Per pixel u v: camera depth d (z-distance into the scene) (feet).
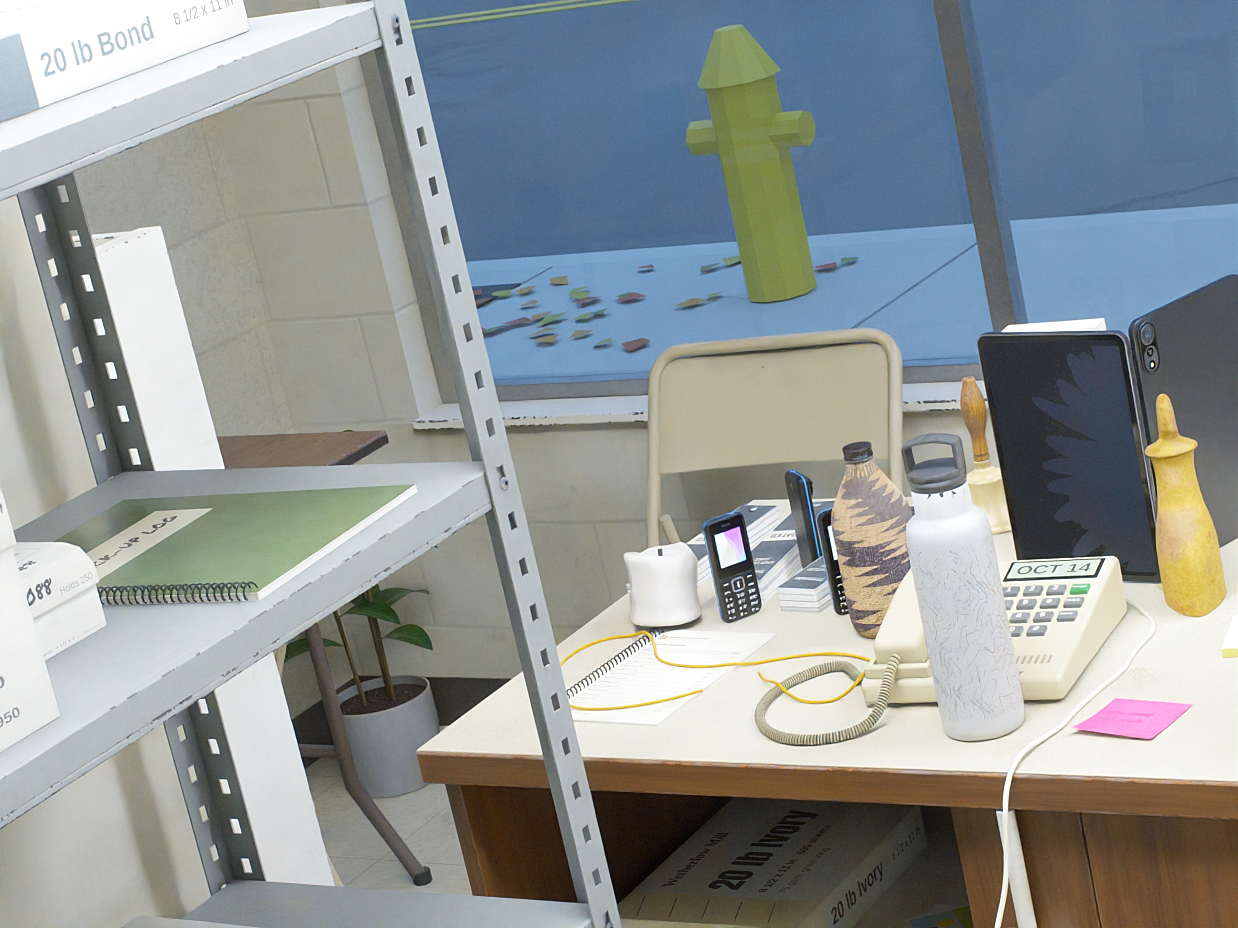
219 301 17.634
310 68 6.820
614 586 17.315
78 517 7.762
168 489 7.840
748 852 9.891
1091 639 8.722
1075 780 8.014
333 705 15.756
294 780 10.111
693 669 9.379
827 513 9.475
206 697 8.295
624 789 8.855
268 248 17.763
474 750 9.136
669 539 15.584
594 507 17.183
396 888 16.145
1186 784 7.838
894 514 9.184
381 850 16.699
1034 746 8.221
